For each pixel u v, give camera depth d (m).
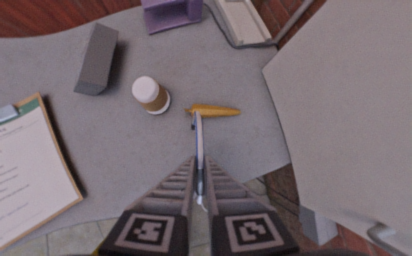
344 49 0.159
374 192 0.164
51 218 0.271
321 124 0.248
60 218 0.296
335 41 0.168
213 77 0.386
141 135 0.350
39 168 0.281
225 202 0.070
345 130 0.195
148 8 0.301
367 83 0.145
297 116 0.311
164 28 0.379
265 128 0.383
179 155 0.353
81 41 0.363
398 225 0.154
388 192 0.151
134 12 0.392
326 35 0.178
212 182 0.092
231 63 0.397
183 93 0.373
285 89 0.326
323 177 0.264
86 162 0.326
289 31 0.482
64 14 0.412
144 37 0.383
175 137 0.358
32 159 0.281
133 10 0.392
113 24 0.380
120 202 0.323
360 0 0.131
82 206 0.308
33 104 0.298
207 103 0.376
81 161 0.324
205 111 0.344
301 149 0.323
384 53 0.126
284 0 0.431
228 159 0.364
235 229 0.050
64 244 0.876
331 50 0.180
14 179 0.272
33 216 0.266
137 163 0.341
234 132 0.373
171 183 0.090
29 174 0.276
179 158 0.352
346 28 0.148
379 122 0.143
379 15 0.123
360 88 0.155
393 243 0.165
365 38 0.135
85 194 0.314
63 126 0.328
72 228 0.898
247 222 0.054
